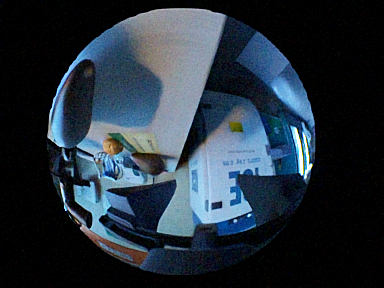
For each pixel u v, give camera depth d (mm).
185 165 1429
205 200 644
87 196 967
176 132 179
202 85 84
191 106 114
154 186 81
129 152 310
